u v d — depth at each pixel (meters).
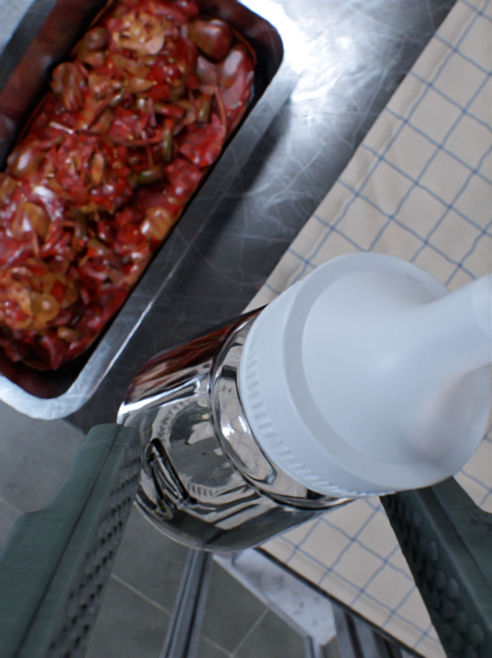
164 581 1.304
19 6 0.348
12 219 0.343
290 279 0.358
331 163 0.350
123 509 0.106
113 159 0.311
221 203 0.356
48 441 1.281
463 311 0.057
